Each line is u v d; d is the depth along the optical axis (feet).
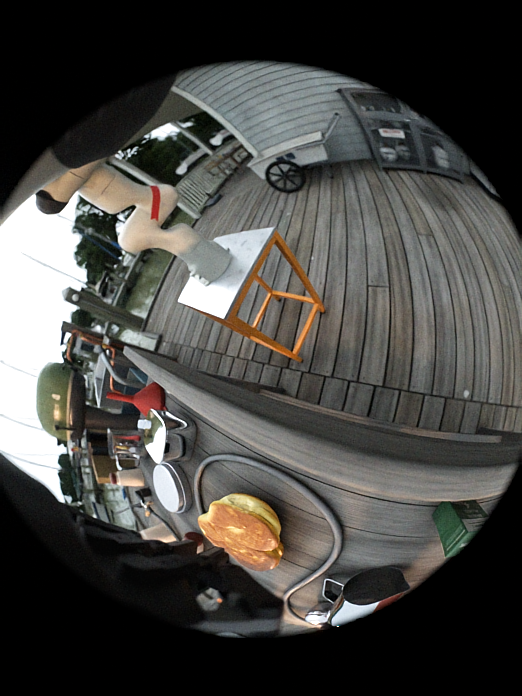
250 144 4.577
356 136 2.561
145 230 1.240
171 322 7.457
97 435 2.108
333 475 0.271
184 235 1.511
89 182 0.464
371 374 2.630
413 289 2.400
